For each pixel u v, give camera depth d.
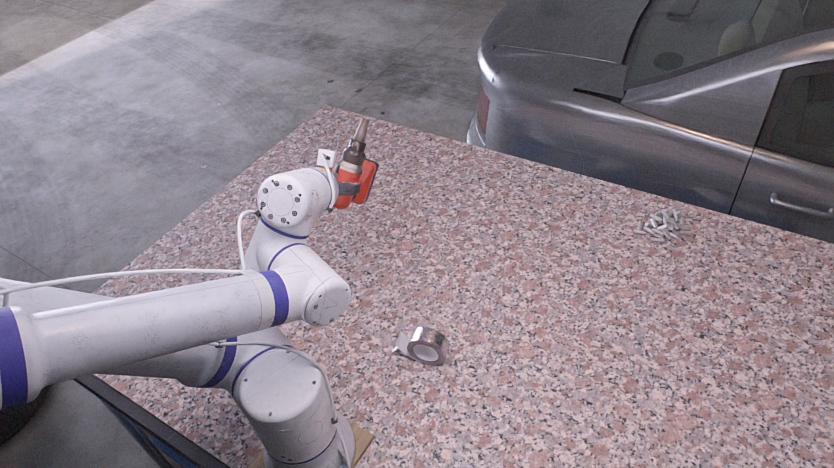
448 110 3.925
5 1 6.246
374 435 1.323
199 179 3.613
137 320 0.828
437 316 1.550
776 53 1.670
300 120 4.001
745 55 1.730
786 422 1.259
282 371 1.116
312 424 1.102
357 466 1.274
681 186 1.903
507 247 1.710
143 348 0.835
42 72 4.908
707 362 1.381
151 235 3.271
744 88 1.722
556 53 2.188
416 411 1.356
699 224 1.708
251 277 0.975
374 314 1.574
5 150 4.063
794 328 1.426
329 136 2.213
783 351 1.384
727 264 1.590
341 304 1.063
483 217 1.812
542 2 2.499
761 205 1.794
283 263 1.072
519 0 2.559
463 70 4.297
